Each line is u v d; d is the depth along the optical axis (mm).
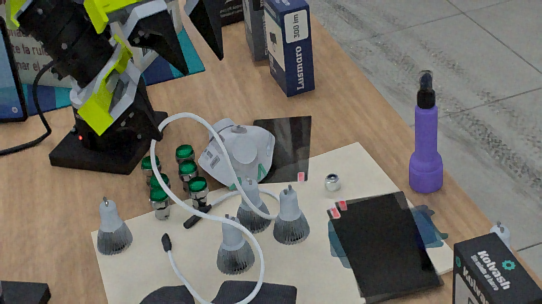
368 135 1129
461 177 2122
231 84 1306
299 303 860
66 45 828
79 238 1011
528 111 2352
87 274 950
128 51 954
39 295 904
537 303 658
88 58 836
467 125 2328
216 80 1324
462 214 958
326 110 1200
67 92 1346
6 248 1012
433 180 992
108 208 953
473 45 2740
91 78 843
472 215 955
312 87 1254
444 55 2705
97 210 1057
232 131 1067
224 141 1054
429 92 951
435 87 2533
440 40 2801
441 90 2513
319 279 887
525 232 1909
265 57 1364
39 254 994
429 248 908
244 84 1301
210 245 960
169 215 1020
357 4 3147
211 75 1342
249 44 1406
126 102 842
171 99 1289
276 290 862
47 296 916
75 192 1099
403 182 1026
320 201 1006
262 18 1331
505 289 670
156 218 1018
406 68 2661
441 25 2900
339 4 3168
